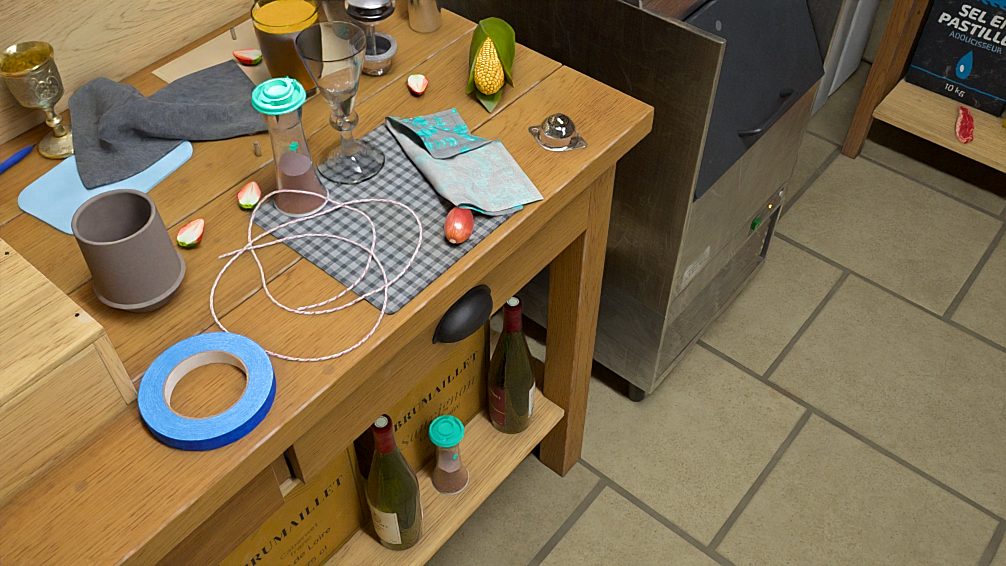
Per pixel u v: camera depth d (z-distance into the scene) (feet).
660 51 4.184
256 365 2.864
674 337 5.684
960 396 6.247
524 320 6.711
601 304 5.667
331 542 4.600
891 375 6.367
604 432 6.061
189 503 2.611
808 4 5.190
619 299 5.512
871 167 7.847
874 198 7.585
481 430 5.196
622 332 5.694
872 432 6.055
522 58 4.081
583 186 3.662
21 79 3.351
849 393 6.266
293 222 3.357
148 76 3.996
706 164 4.662
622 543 5.536
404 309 3.095
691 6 4.525
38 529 2.555
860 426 6.087
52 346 2.525
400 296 3.123
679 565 5.440
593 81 3.964
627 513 5.670
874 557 5.468
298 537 4.297
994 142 7.251
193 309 3.097
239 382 2.893
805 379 6.346
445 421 4.635
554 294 4.642
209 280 3.186
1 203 3.452
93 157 3.582
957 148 7.246
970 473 5.847
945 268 7.051
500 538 5.554
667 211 4.780
